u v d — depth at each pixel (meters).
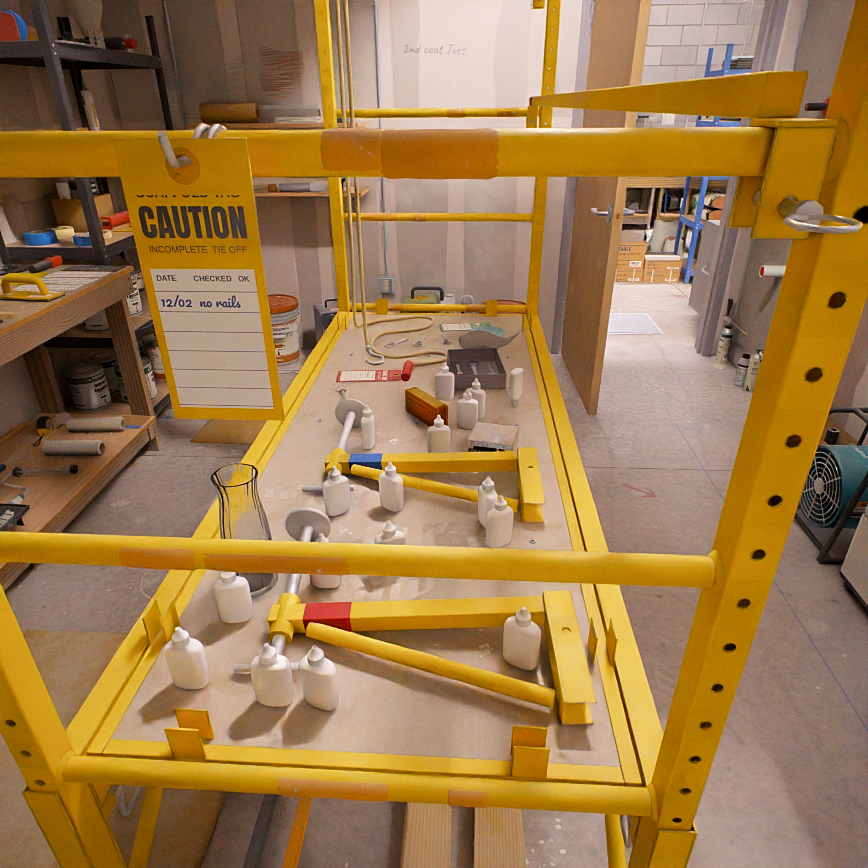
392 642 0.891
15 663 0.626
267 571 0.534
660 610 1.994
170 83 3.439
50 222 2.973
